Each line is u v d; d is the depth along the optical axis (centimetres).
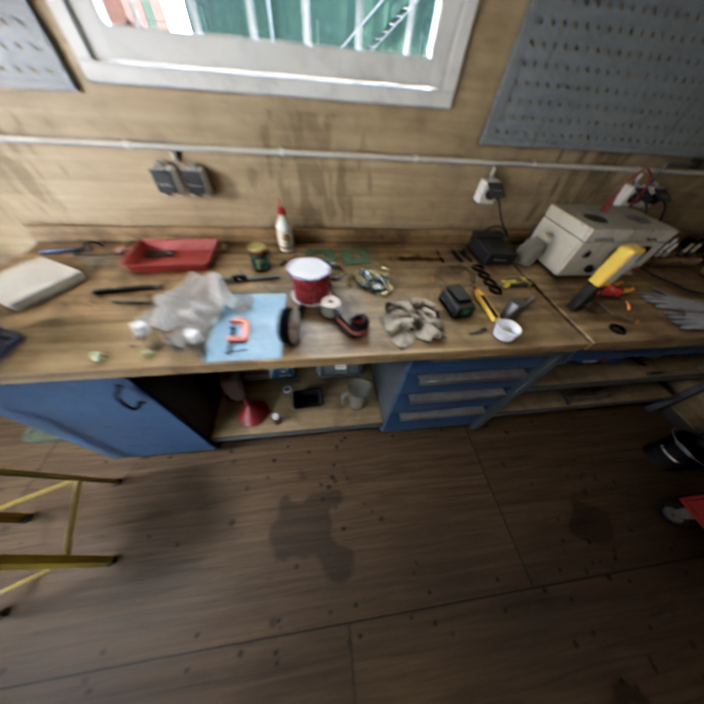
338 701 83.9
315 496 122.5
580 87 78.6
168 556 104.8
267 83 70.5
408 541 113.3
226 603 97.0
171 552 105.7
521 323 81.5
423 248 110.8
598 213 96.0
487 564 109.8
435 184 97.4
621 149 93.9
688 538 121.0
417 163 91.1
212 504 117.7
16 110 69.8
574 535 118.9
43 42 60.7
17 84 65.2
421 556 110.1
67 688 82.2
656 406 162.2
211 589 99.3
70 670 84.5
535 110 81.8
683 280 106.9
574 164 96.0
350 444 140.1
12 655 85.8
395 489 126.8
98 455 128.3
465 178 96.9
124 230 94.8
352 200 98.5
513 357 81.5
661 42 72.9
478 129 85.3
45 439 127.9
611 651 95.3
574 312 87.2
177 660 87.3
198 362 63.4
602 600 104.5
